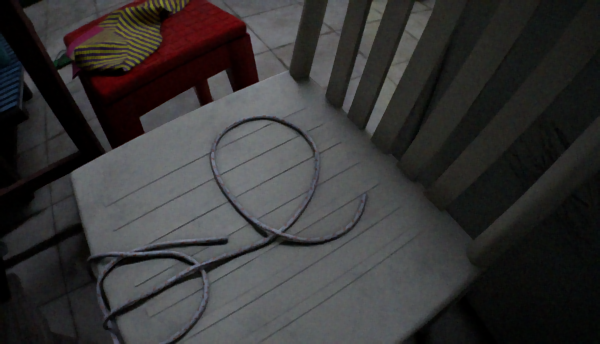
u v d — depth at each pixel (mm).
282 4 1494
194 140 463
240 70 666
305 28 474
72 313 732
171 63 548
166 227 390
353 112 475
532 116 277
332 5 1494
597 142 218
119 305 331
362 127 470
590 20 206
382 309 340
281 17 1424
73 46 573
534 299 518
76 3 1641
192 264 367
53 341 535
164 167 438
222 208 405
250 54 656
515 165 467
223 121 482
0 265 583
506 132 305
